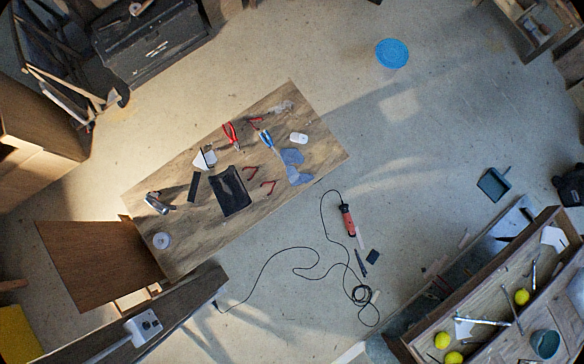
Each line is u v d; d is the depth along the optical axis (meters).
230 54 2.565
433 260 2.292
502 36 2.602
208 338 2.208
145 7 2.000
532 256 1.478
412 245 2.311
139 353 0.860
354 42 2.579
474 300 1.448
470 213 2.346
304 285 2.268
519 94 2.509
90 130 2.416
